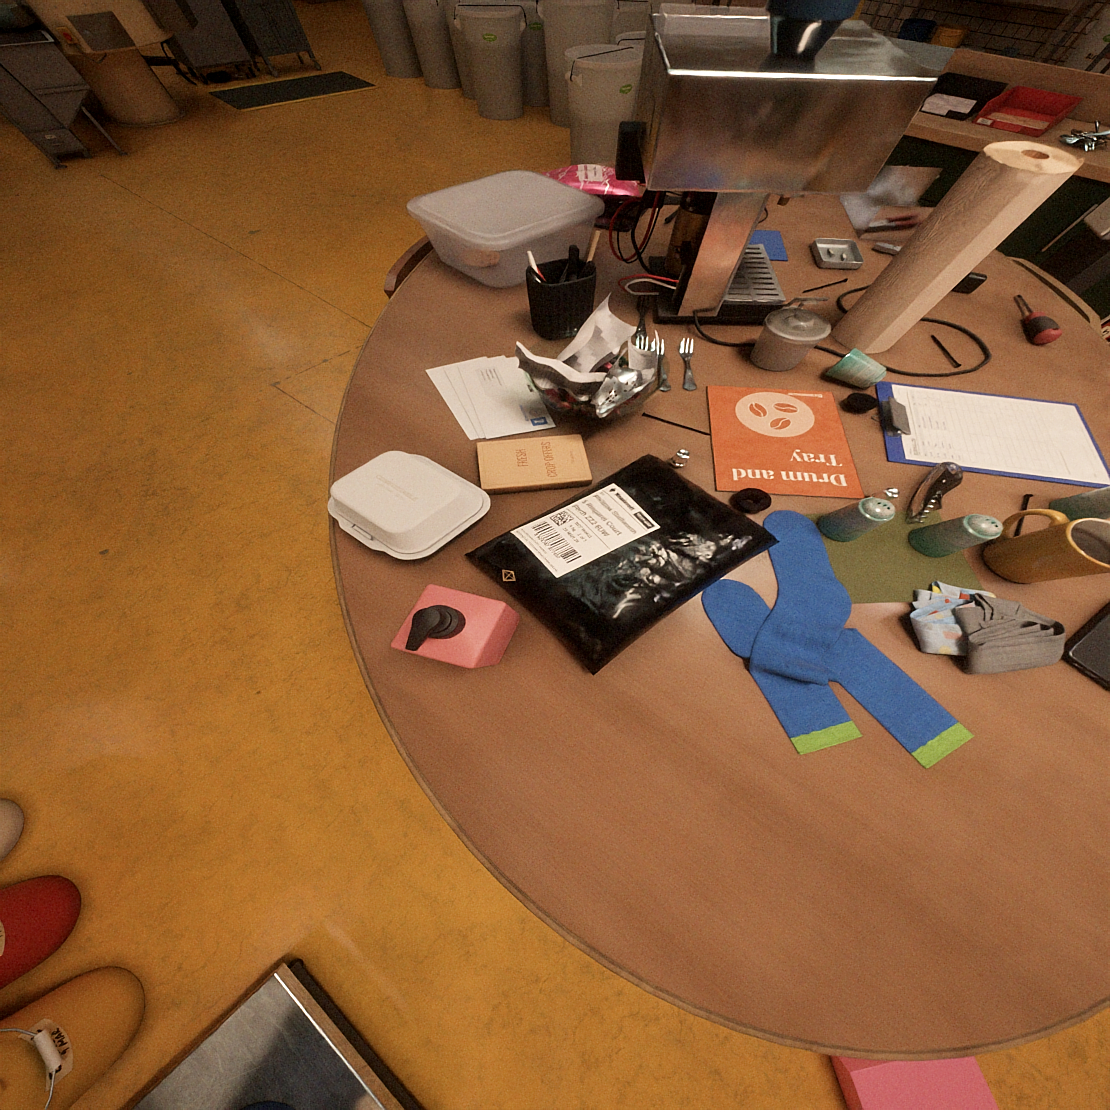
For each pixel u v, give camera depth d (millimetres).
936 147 1497
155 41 3006
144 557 1509
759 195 509
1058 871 352
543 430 587
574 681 420
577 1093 902
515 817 363
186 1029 937
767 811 369
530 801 369
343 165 3139
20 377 1953
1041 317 705
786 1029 303
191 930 1019
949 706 415
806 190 490
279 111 3645
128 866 1077
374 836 1118
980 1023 306
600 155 2963
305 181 2997
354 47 4615
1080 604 472
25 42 2728
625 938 325
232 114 3590
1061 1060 941
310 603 1436
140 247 2525
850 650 439
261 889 1059
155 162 3101
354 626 443
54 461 1715
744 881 344
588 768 382
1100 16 3286
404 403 608
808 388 641
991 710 414
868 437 593
